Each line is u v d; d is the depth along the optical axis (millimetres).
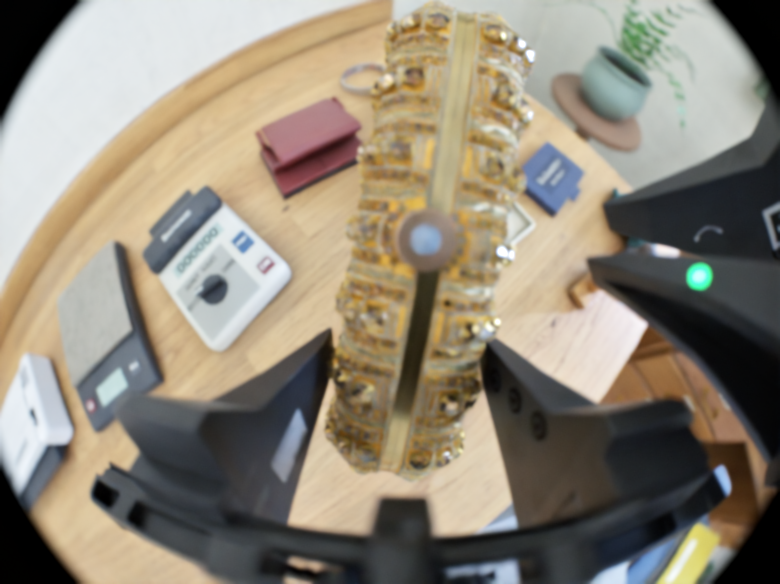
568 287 323
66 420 225
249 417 65
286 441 83
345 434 111
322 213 336
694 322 54
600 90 536
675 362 544
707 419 498
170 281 271
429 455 109
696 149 650
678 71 519
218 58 353
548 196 340
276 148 287
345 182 349
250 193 341
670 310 60
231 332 269
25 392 181
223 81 383
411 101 85
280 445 80
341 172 353
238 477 58
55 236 299
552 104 1080
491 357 106
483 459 269
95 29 148
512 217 342
